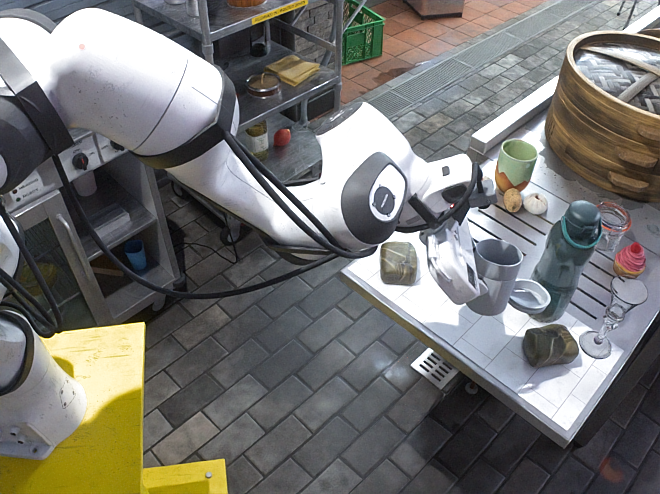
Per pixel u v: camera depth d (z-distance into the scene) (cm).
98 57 45.0
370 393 187.5
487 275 79.1
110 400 95.2
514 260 82.4
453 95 316.5
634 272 108.4
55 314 59.7
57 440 88.6
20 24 50.0
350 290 218.0
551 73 339.9
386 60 343.0
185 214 245.6
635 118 115.6
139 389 96.9
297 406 183.9
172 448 172.2
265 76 212.0
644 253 116.0
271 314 209.3
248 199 66.6
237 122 55.1
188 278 220.9
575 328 102.2
